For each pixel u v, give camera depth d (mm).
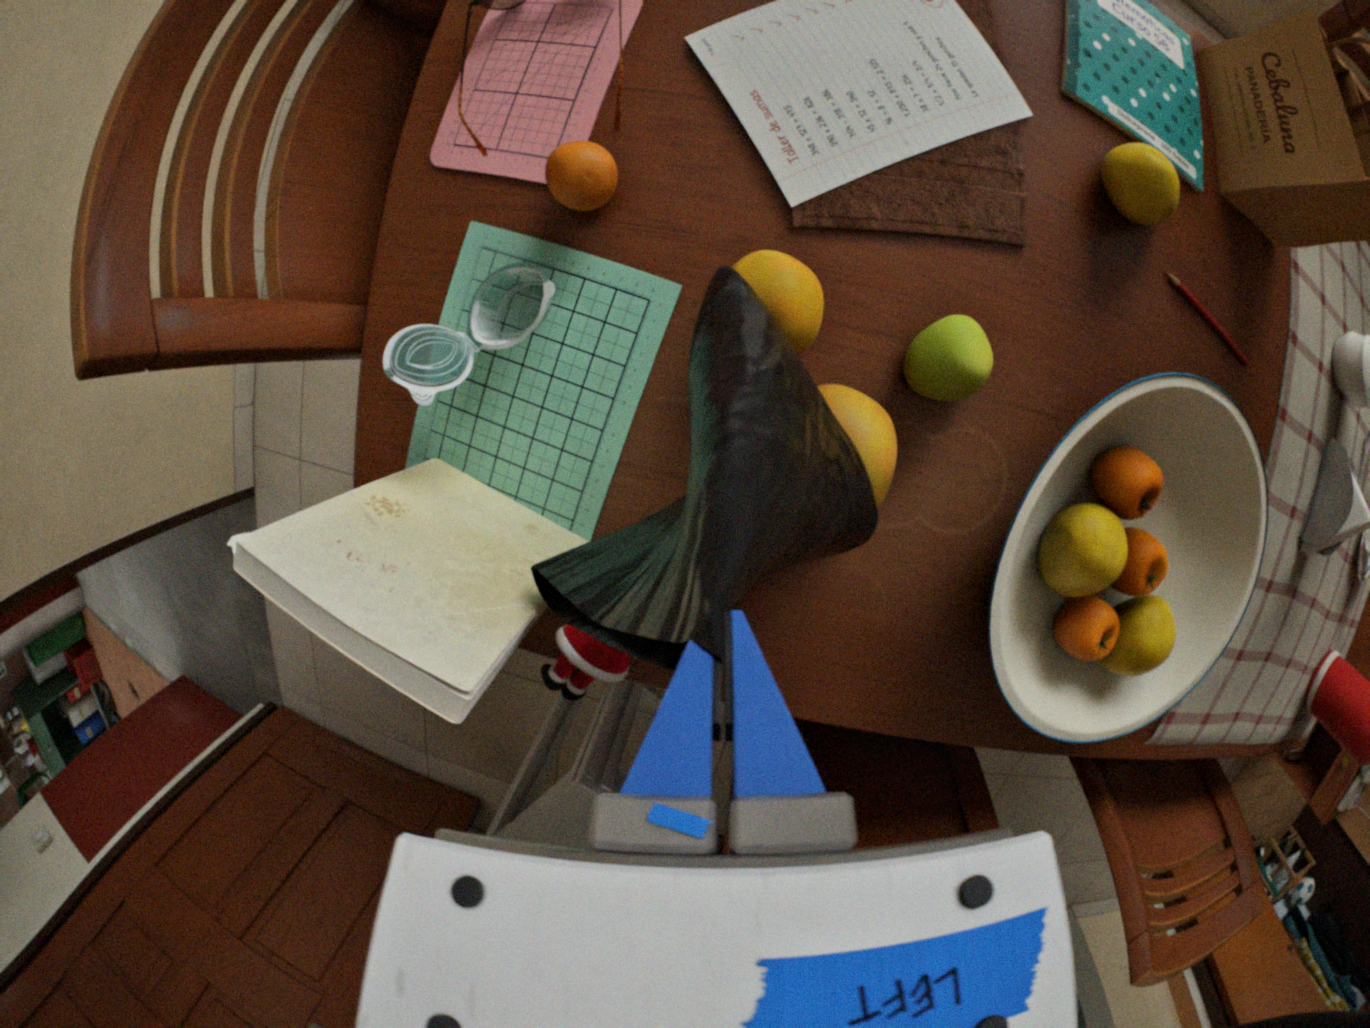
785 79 299
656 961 64
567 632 407
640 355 370
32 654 1373
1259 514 277
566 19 299
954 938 60
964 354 298
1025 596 370
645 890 73
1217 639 315
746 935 66
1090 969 1142
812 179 319
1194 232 278
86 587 1731
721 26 290
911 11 266
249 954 699
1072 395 340
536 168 339
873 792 671
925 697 425
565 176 297
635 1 290
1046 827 1358
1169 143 252
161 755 1261
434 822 1386
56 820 621
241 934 740
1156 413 304
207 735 1478
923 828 612
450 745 1495
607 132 329
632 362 372
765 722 109
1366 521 208
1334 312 238
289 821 1169
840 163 313
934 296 336
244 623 1499
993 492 369
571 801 508
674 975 62
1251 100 154
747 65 298
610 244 353
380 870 1157
